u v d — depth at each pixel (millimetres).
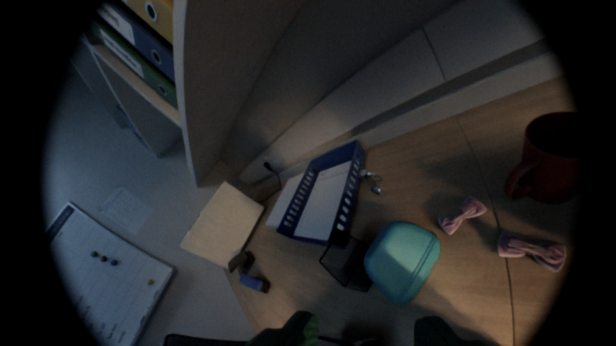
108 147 616
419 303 161
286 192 752
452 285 146
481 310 105
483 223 159
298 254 423
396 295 160
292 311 298
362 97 354
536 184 105
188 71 164
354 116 408
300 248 435
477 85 230
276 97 500
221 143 743
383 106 351
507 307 87
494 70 200
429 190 260
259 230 755
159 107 257
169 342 191
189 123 280
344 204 354
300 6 247
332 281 289
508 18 110
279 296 358
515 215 129
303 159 746
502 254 118
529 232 107
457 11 145
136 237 656
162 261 717
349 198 373
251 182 1166
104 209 557
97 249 477
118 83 278
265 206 928
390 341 150
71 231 395
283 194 765
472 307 114
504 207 145
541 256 82
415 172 310
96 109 564
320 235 400
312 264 360
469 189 201
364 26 255
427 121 352
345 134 530
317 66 368
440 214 219
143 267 631
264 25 221
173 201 863
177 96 204
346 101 380
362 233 318
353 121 423
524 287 85
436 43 200
